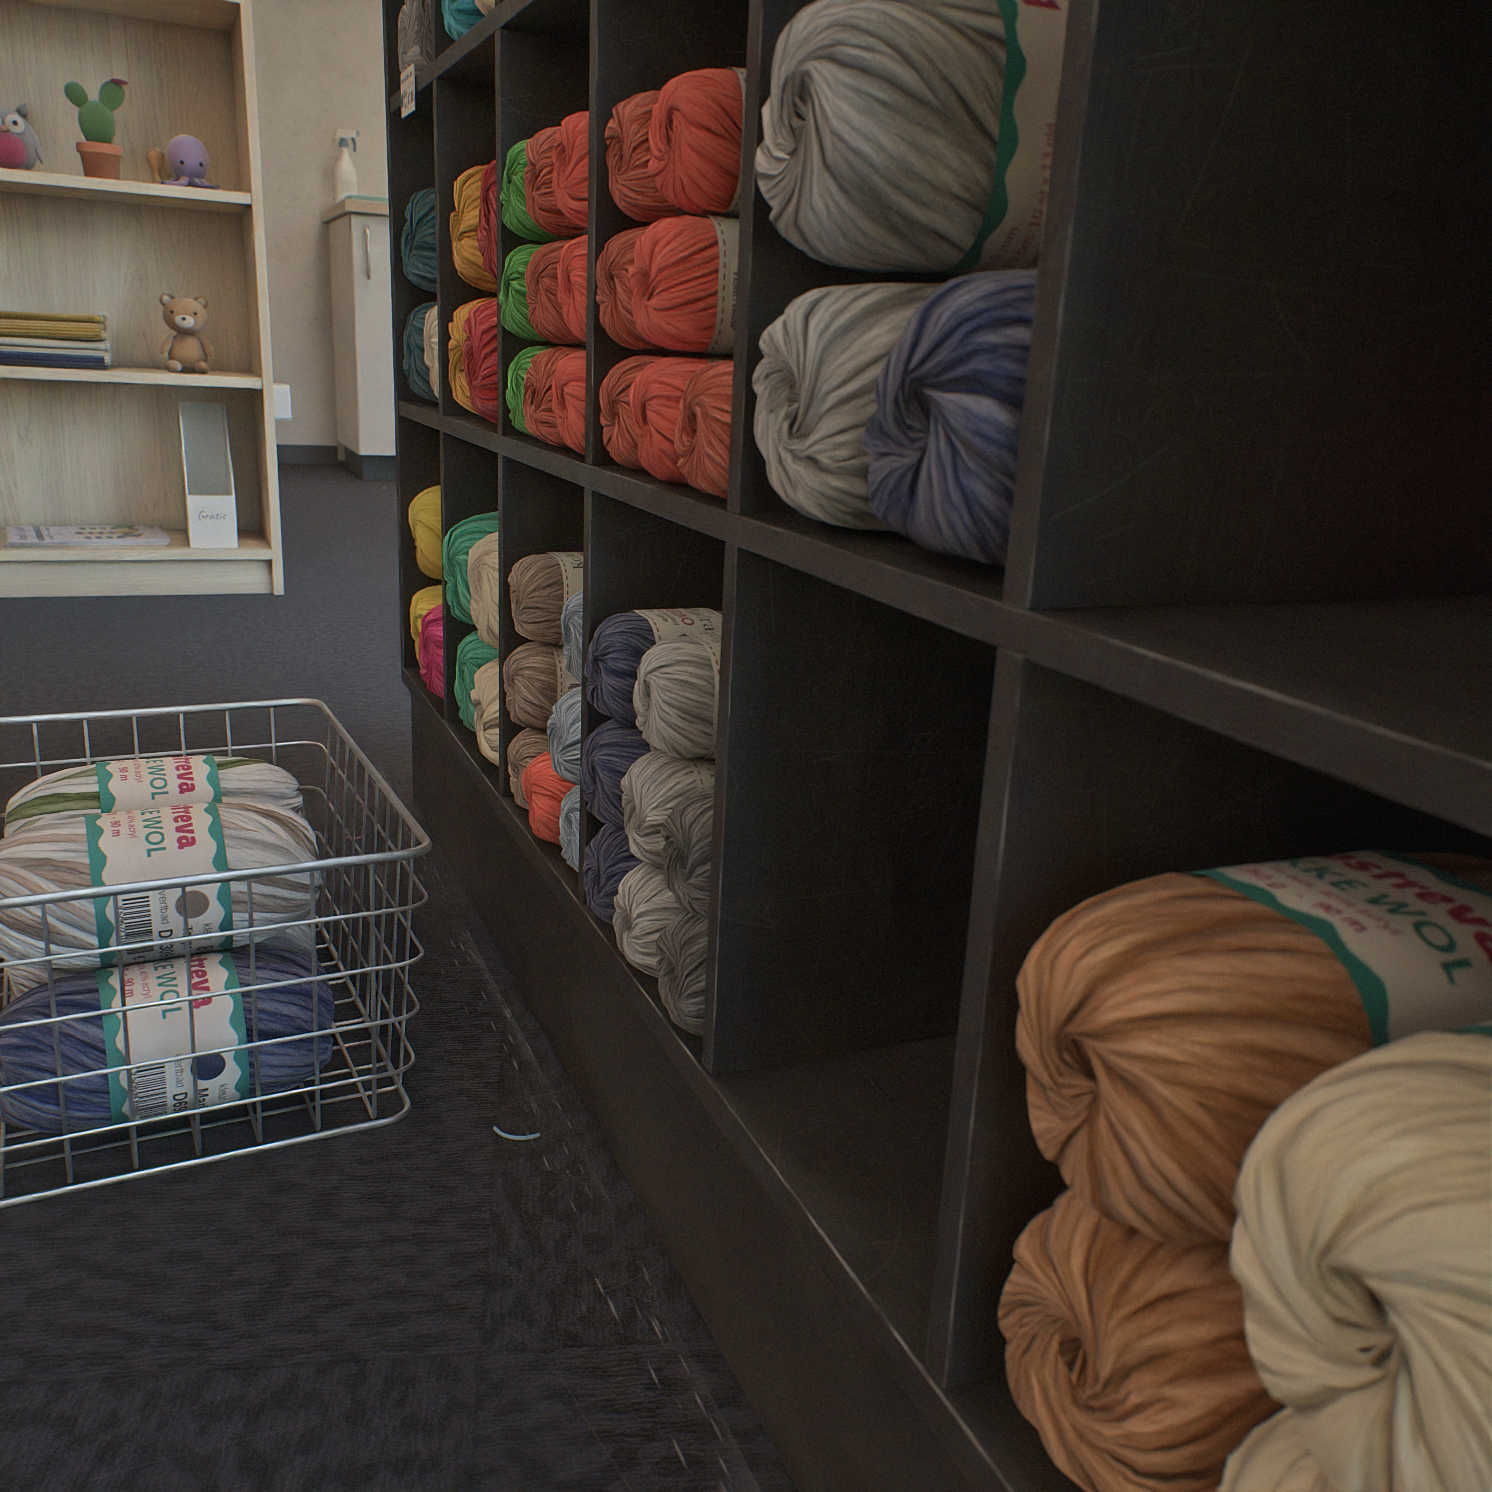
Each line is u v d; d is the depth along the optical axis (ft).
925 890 2.345
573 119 2.598
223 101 8.746
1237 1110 1.193
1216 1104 1.191
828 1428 1.991
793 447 1.787
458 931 4.007
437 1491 2.083
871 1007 2.370
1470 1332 0.925
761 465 2.006
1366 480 1.481
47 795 3.182
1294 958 1.259
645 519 2.746
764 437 1.905
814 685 2.145
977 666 2.257
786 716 2.141
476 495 4.091
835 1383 1.958
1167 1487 1.331
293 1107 3.045
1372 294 1.413
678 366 2.260
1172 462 1.374
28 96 8.351
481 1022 3.485
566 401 2.753
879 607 2.152
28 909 2.812
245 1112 3.041
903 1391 1.766
